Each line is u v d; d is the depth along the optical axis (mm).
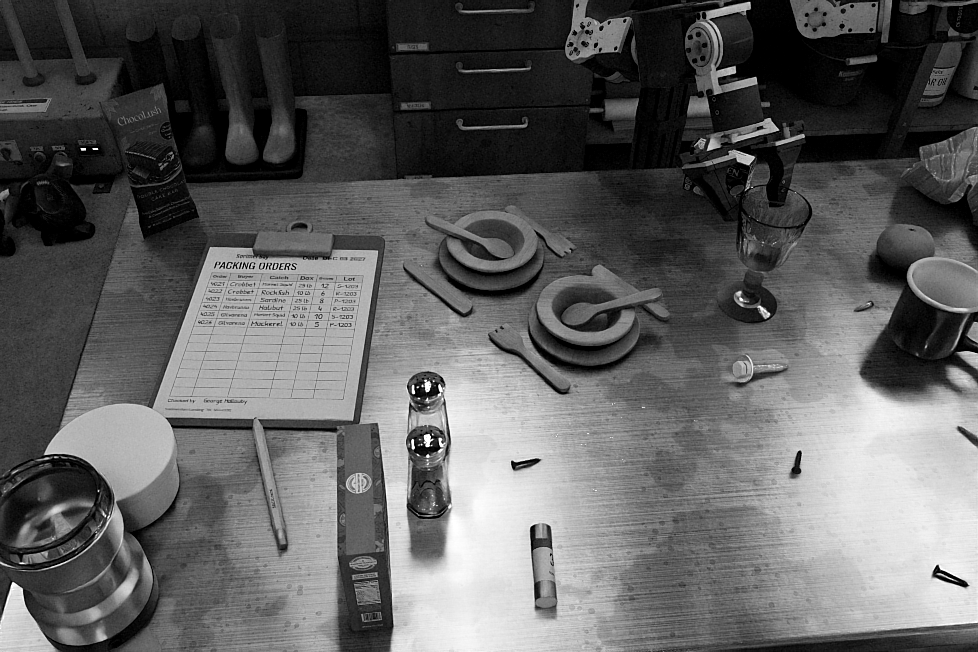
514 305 1092
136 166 1094
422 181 1267
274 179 2730
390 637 789
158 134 1086
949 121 2671
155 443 849
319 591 819
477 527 870
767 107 2707
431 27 2242
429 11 2212
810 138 2952
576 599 818
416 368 1015
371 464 764
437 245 1169
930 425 971
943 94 2704
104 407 880
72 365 2181
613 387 1001
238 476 907
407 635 791
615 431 957
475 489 901
